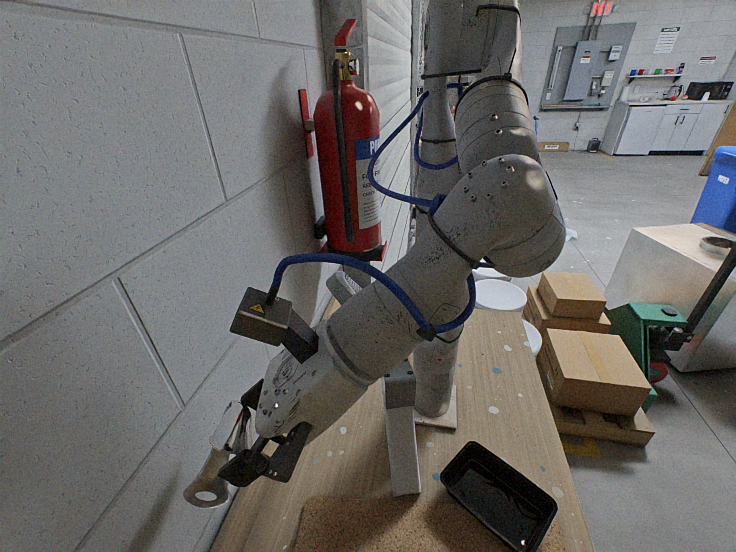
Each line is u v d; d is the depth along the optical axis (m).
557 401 1.668
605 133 6.760
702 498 1.426
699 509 1.393
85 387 0.303
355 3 0.820
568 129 6.835
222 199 0.479
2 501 0.249
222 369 0.509
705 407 1.791
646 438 1.583
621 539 1.313
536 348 1.516
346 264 0.232
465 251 0.241
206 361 0.470
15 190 0.243
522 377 0.861
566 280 2.037
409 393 0.561
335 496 0.635
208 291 0.463
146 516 0.385
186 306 0.423
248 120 0.530
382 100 1.517
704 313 1.711
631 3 5.707
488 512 0.597
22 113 0.244
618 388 1.549
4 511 0.251
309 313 0.875
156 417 0.388
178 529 0.440
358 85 0.913
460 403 0.801
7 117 0.236
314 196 0.849
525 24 6.088
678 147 6.206
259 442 0.296
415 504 0.616
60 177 0.271
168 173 0.379
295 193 0.730
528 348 0.948
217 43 0.446
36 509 0.272
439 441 0.721
